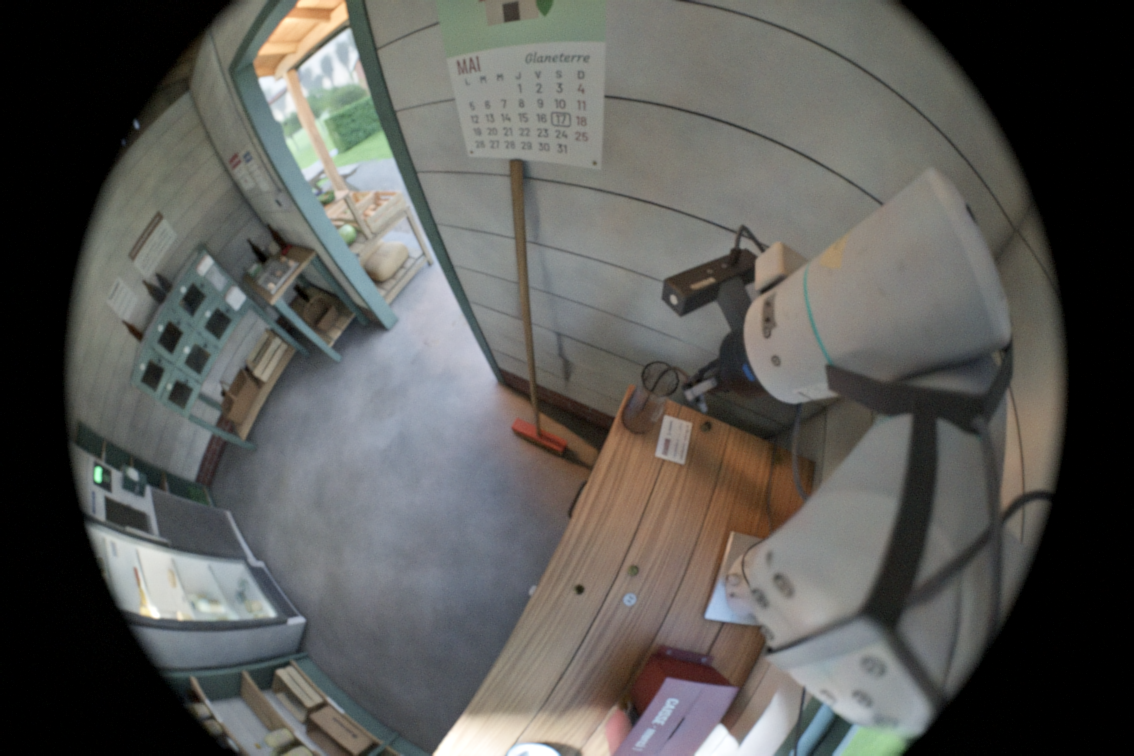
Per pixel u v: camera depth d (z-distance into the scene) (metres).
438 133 0.460
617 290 0.681
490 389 1.697
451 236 0.762
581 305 0.793
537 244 0.663
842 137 0.185
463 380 1.730
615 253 0.588
